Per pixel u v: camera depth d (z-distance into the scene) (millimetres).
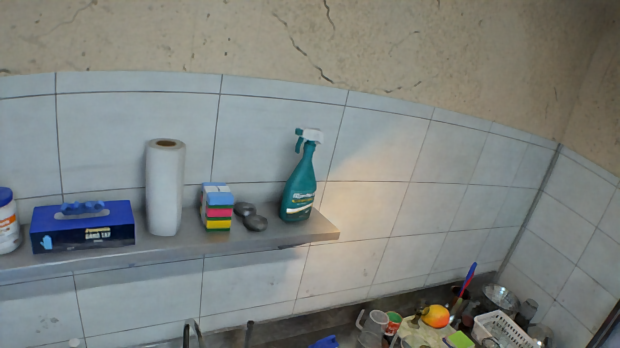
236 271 1321
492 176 1671
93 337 1208
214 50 853
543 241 2014
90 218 843
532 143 1670
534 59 1326
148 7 722
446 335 1868
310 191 1092
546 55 1341
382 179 1366
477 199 1724
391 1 944
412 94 1190
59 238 802
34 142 785
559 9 1205
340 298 1689
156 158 823
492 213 1866
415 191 1487
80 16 668
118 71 782
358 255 1566
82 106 792
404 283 1859
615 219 1588
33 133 771
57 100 755
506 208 1907
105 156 891
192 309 1335
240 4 804
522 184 1846
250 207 1099
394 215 1517
